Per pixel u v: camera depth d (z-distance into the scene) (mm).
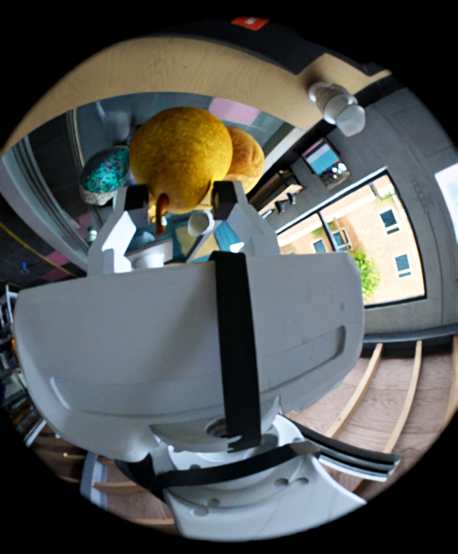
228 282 53
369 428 600
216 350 51
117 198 58
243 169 268
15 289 959
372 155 937
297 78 106
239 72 99
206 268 55
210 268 55
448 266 521
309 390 57
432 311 775
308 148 1395
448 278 535
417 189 637
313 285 66
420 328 937
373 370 1145
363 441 513
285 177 1915
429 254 756
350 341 69
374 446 377
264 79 116
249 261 60
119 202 58
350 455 379
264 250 70
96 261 51
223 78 110
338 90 88
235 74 103
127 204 59
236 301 52
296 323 61
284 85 129
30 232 703
